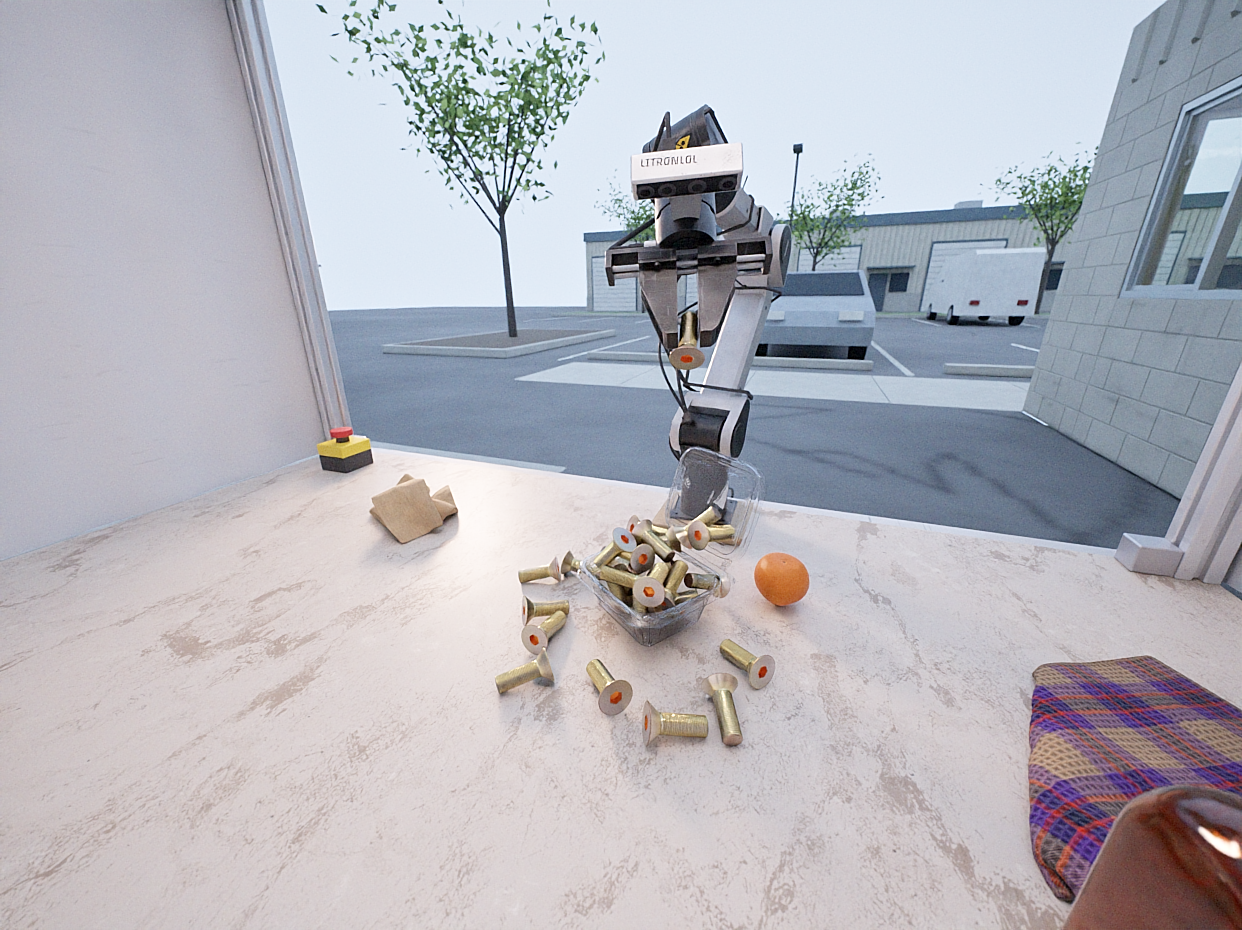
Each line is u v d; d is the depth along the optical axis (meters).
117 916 0.261
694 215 0.413
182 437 0.798
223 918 0.260
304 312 0.943
